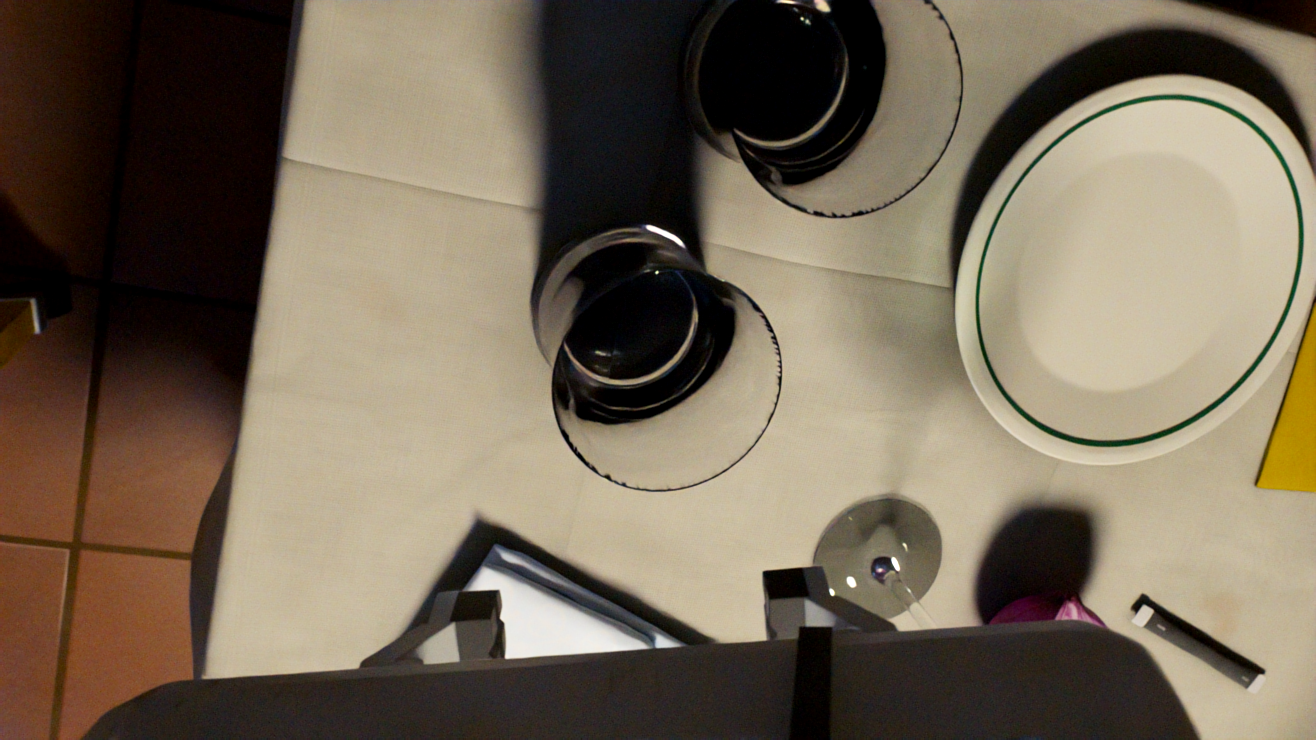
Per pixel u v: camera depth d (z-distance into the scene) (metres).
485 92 0.505
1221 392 0.616
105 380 1.248
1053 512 0.635
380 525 0.555
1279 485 0.659
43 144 1.165
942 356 0.591
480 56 0.500
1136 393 0.613
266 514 0.541
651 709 0.213
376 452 0.543
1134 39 0.561
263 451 0.532
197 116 1.188
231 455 0.667
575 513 0.575
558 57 0.507
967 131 0.557
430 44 0.494
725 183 0.540
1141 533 0.652
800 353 0.574
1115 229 0.583
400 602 0.569
